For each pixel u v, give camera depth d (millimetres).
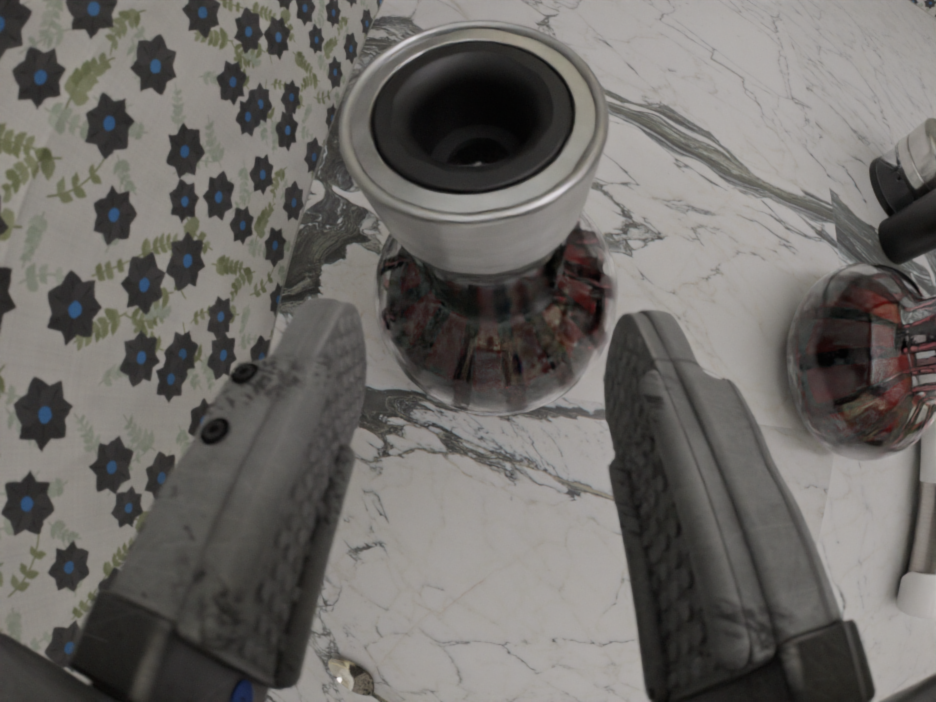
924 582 189
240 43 194
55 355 128
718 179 297
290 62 250
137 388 182
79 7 86
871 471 252
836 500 254
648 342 74
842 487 254
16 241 99
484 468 288
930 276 262
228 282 250
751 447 53
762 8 318
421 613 278
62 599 121
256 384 62
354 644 279
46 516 121
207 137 197
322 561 64
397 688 271
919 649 208
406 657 274
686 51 316
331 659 273
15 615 91
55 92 95
